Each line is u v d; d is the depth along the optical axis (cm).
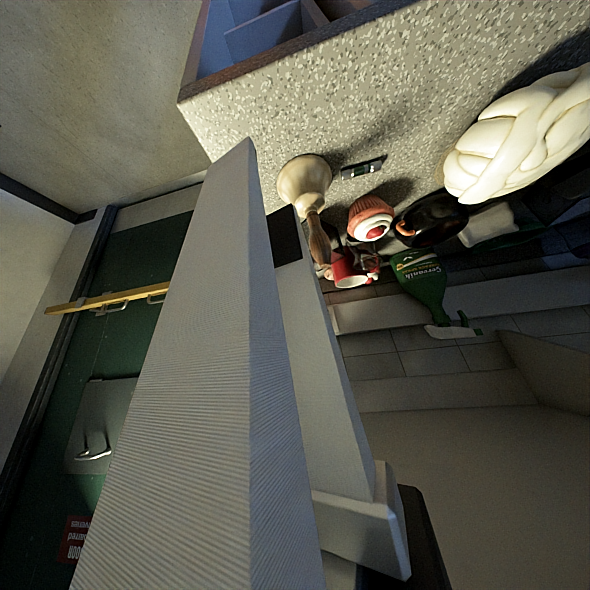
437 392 43.9
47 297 95.4
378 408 45.4
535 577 12.1
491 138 17.7
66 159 89.5
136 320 78.9
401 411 42.8
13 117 73.4
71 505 56.8
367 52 14.8
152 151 90.2
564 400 34.1
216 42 28.2
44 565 52.4
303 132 19.8
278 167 23.2
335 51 14.6
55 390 75.0
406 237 33.5
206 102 16.6
